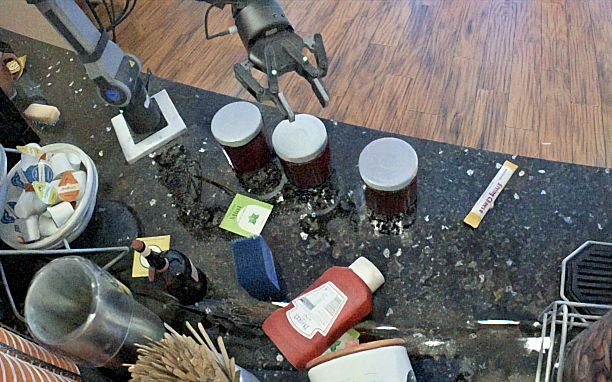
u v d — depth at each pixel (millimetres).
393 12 2530
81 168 609
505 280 539
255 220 619
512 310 504
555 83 2038
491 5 2560
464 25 2416
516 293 523
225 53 2282
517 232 597
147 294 511
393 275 554
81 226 521
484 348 466
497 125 1856
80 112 791
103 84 631
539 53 2213
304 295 493
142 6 2679
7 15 1413
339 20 2484
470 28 2393
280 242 594
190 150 727
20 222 447
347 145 739
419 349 470
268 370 444
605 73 2073
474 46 2274
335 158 717
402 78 2106
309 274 555
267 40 587
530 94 1991
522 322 489
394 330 492
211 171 693
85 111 794
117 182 663
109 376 406
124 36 2426
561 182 660
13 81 805
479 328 488
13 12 1442
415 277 551
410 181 590
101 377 380
